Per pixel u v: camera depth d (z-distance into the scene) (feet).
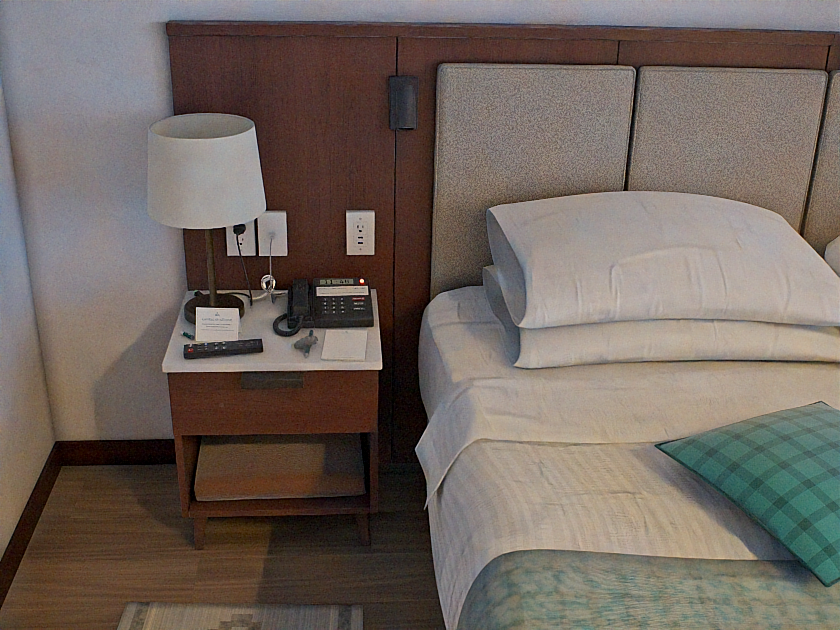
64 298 8.747
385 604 7.834
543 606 4.756
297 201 8.435
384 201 8.495
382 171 8.382
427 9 7.941
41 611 7.634
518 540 5.254
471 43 7.986
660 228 7.405
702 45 8.131
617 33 7.990
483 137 8.196
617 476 5.884
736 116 8.279
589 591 4.860
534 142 8.244
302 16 7.889
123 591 7.876
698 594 4.910
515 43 8.012
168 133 7.859
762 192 8.590
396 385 9.262
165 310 8.871
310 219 8.512
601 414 6.504
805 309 7.119
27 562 8.150
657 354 7.248
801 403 6.696
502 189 8.413
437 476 6.449
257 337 7.891
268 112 8.096
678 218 7.528
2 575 7.689
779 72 8.159
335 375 7.605
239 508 8.163
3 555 7.817
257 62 7.919
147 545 8.405
